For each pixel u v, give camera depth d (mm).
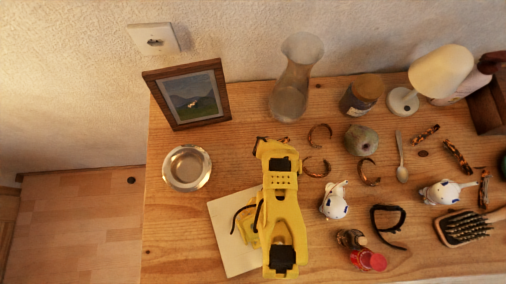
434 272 538
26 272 1325
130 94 728
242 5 463
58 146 1088
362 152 571
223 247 537
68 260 1343
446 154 621
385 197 588
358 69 694
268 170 412
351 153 594
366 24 533
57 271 1326
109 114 837
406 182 599
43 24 472
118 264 1337
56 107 767
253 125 645
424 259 546
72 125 897
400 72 697
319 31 542
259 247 537
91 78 640
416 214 576
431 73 502
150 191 592
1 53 536
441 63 483
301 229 360
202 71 499
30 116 810
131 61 589
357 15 507
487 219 536
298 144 629
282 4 468
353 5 482
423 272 538
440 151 624
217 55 593
